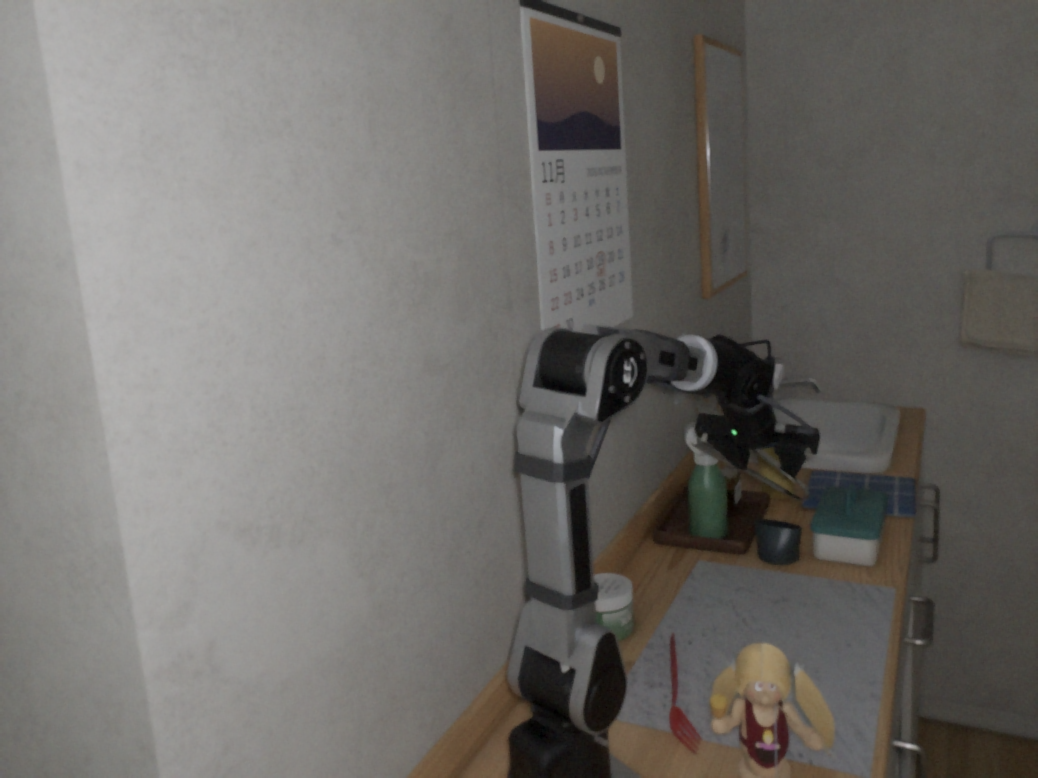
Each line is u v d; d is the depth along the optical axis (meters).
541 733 0.736
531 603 0.740
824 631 1.043
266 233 0.600
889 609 1.084
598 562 1.153
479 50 0.861
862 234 1.916
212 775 0.565
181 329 0.535
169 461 0.529
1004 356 1.845
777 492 1.444
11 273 0.495
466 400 0.851
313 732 0.655
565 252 1.051
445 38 0.804
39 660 0.557
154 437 0.519
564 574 0.706
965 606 1.978
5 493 0.538
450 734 0.818
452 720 0.839
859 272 1.934
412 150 0.759
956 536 1.956
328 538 0.666
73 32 0.466
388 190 0.728
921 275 1.882
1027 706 1.963
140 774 0.536
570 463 0.692
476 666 0.880
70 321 0.482
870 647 1.004
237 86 0.573
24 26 0.452
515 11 0.930
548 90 0.998
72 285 0.475
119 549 0.502
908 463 1.582
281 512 0.619
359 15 0.688
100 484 0.498
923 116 1.821
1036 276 1.736
